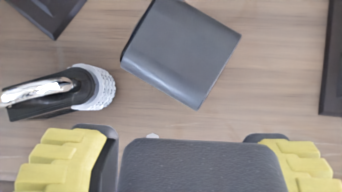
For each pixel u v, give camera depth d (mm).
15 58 362
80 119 358
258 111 347
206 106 350
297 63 345
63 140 181
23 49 362
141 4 355
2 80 363
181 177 89
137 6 355
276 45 346
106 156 178
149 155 95
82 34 358
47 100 307
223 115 349
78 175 163
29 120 331
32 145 360
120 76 356
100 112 356
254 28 348
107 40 357
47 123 360
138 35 275
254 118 347
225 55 272
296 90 345
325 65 341
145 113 354
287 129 345
